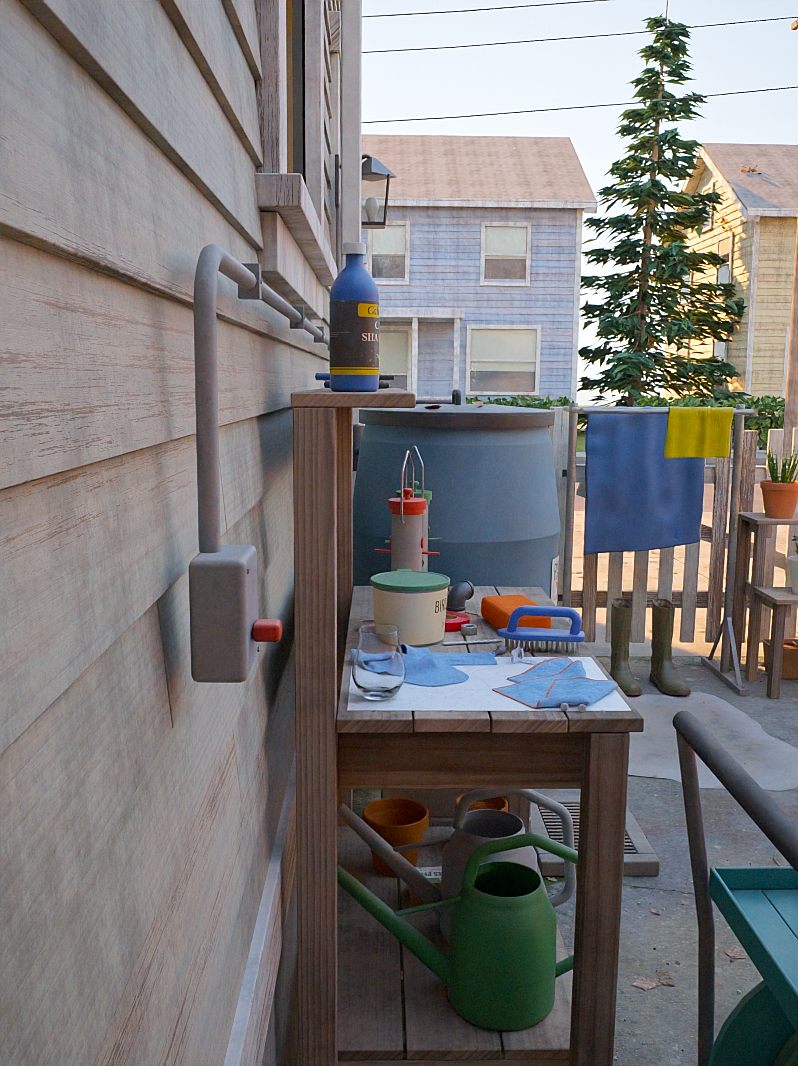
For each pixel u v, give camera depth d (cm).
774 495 438.5
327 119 313.6
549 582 262.8
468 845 189.1
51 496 52.0
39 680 48.0
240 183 118.4
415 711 150.1
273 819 158.9
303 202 137.9
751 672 446.9
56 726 52.7
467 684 163.2
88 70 57.7
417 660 167.7
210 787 101.6
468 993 168.0
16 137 45.0
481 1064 163.1
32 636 47.6
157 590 73.4
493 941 164.4
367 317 144.6
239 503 117.0
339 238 323.7
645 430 446.0
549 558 261.1
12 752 46.6
